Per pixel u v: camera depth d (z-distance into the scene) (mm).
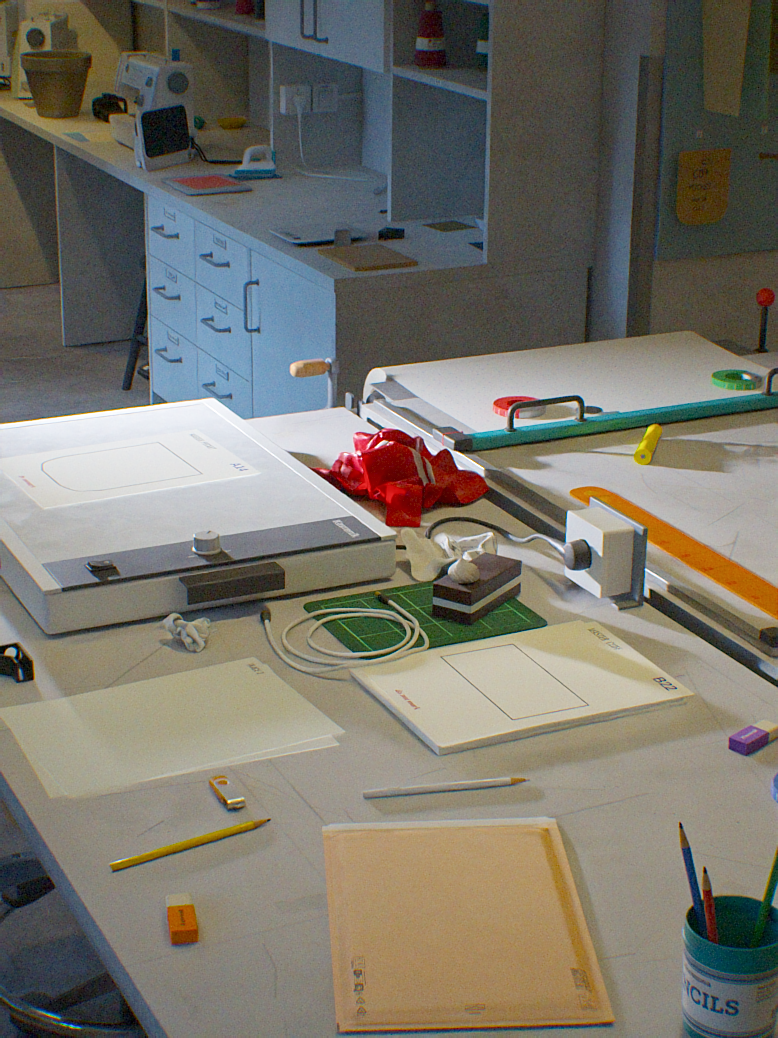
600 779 1921
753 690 2115
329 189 5711
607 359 3334
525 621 2280
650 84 4631
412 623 2259
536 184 4817
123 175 5986
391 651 2194
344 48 5348
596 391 3167
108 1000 3155
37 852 1876
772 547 2518
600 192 4891
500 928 1649
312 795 1885
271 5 5763
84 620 2232
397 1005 1545
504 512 2632
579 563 2325
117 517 2424
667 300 4848
